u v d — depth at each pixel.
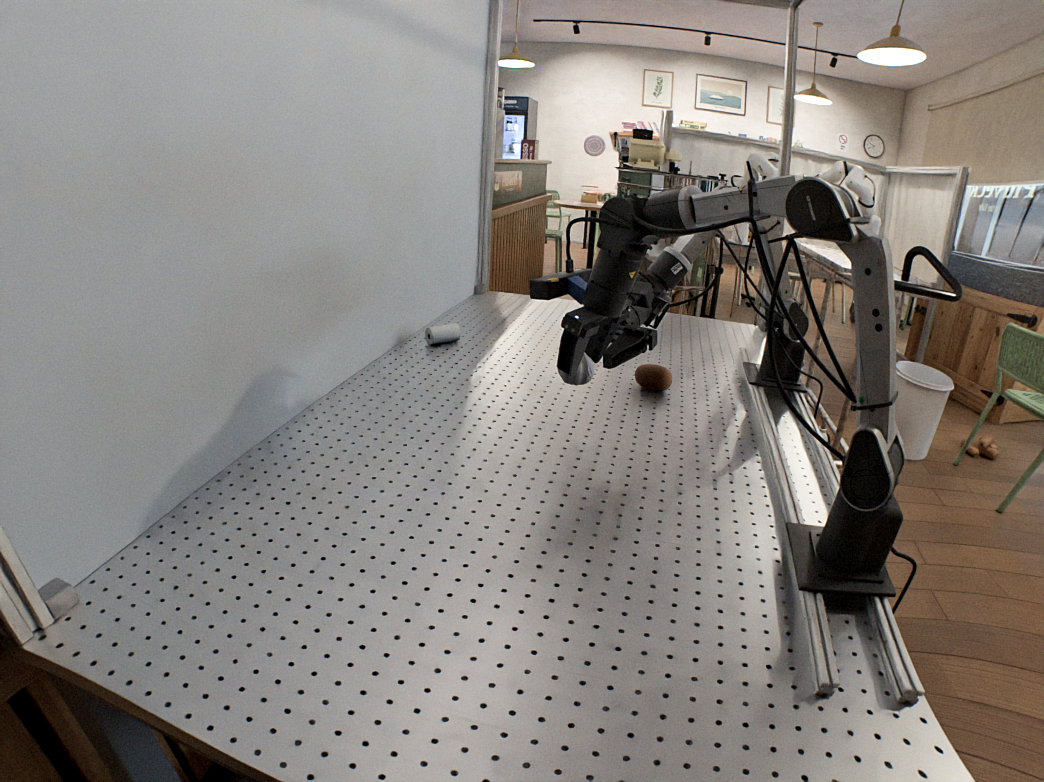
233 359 0.738
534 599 0.562
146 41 0.465
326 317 0.967
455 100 1.336
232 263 0.702
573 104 7.059
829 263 1.640
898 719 0.387
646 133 2.138
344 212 0.960
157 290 0.573
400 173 1.138
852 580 0.537
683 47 6.201
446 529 0.666
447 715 0.418
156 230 0.551
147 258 0.546
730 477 0.801
